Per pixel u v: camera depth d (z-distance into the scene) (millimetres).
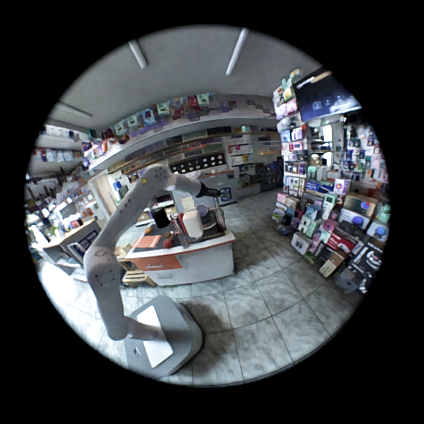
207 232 709
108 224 183
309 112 587
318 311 284
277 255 895
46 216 1888
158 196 2678
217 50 361
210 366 203
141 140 1565
